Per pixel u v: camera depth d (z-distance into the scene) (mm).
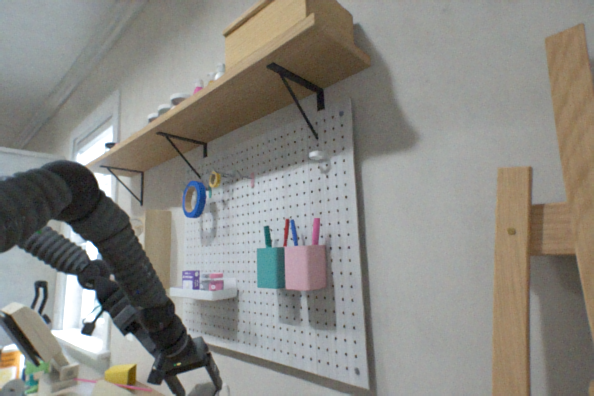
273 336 860
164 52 1514
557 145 510
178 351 762
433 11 659
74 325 2274
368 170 729
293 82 798
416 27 680
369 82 746
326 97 830
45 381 1547
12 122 3309
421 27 673
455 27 627
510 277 471
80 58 2253
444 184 615
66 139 2597
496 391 464
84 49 2175
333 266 747
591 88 448
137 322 823
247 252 962
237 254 994
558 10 526
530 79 540
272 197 907
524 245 466
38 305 2358
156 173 1478
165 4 1541
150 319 705
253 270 937
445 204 611
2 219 433
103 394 1171
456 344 581
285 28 665
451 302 591
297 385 820
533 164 527
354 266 709
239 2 1130
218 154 1109
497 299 478
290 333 820
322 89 835
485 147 574
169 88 1453
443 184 617
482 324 557
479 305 562
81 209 553
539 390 504
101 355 1619
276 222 888
